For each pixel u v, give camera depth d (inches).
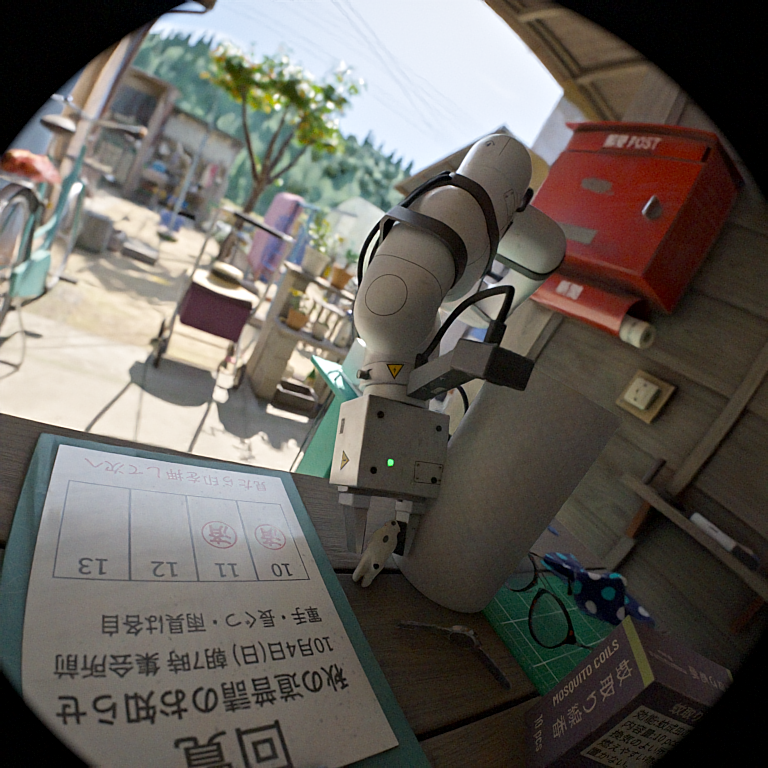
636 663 8.45
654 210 24.98
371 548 13.30
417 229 12.75
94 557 8.90
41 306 74.68
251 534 12.50
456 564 13.82
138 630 7.99
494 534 13.27
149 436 58.55
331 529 15.32
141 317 97.27
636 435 29.80
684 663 8.66
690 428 26.77
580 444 12.19
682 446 26.91
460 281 15.12
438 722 9.92
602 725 8.21
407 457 13.94
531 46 64.65
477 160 15.29
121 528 10.07
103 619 7.76
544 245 18.69
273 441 76.68
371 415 13.42
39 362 58.87
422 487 14.10
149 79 247.91
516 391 12.70
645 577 26.81
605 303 29.95
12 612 6.71
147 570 9.42
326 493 17.39
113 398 61.83
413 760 8.39
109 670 6.93
